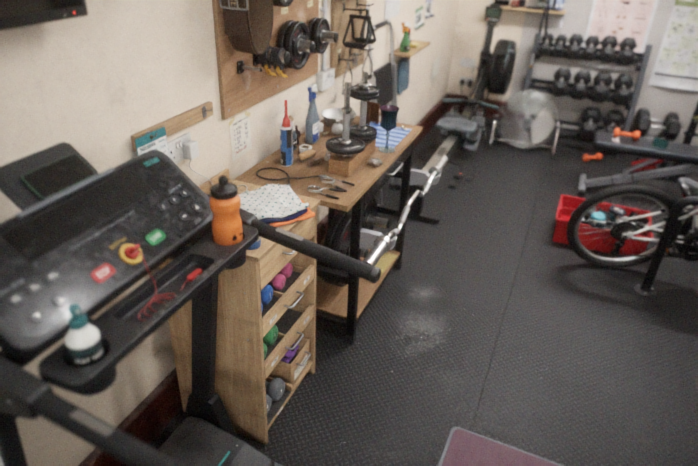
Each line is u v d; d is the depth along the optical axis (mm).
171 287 1258
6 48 1274
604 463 2123
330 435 2195
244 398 2061
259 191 2039
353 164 2298
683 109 5015
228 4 1905
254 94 2275
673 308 2997
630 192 2963
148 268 1229
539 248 3500
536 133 4848
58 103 1437
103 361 1004
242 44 1994
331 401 2348
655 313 2954
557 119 5141
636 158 4531
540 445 2187
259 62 2215
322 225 3293
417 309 2917
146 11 1646
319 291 2818
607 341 2744
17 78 1316
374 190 2406
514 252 3448
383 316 2857
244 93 2204
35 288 1045
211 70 2002
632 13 4829
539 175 4497
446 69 5541
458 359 2598
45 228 1128
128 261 1196
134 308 1182
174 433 1908
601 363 2605
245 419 2121
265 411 2060
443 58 5312
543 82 5100
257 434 2135
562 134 5375
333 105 3105
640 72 4756
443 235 3602
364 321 2817
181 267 1309
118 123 1645
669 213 2895
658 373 2559
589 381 2501
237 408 2109
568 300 3030
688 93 4943
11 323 987
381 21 3508
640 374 2550
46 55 1373
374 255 2158
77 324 970
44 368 984
